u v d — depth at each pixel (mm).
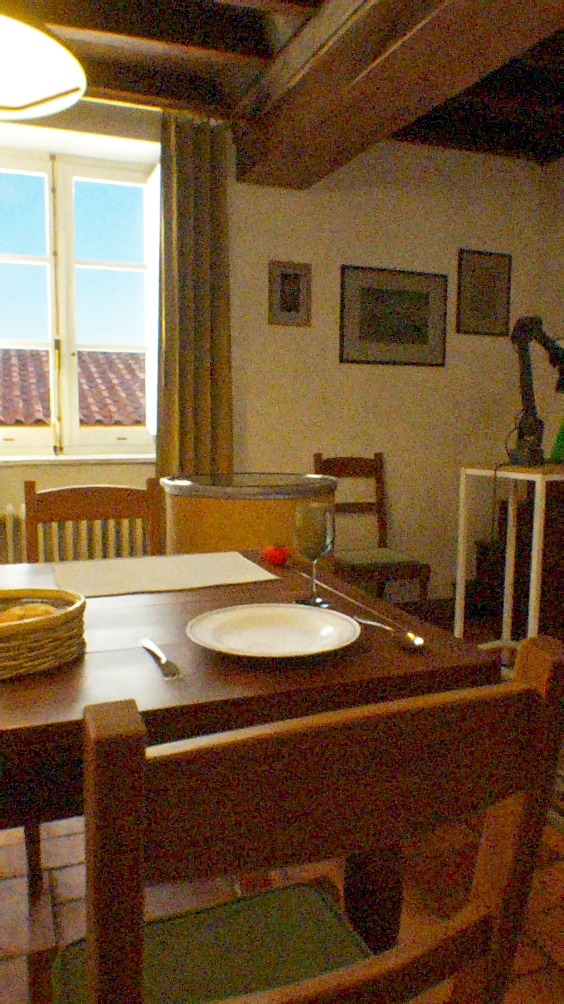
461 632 2924
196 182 2948
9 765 757
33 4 2304
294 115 2562
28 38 1259
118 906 429
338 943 869
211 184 2975
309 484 2160
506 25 1763
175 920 909
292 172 3051
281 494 2062
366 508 3577
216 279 2998
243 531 2063
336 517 3606
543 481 2512
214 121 3152
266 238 3303
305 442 3496
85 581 1426
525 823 563
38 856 1605
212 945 861
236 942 866
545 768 553
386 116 2391
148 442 3487
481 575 3828
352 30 2119
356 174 3427
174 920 909
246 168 3075
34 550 1902
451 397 3770
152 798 428
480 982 612
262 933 881
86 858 444
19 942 1455
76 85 1292
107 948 435
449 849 1793
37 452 3305
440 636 1085
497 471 2685
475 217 3695
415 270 3604
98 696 843
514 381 3906
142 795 413
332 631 1060
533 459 2706
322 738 449
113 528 3049
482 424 3862
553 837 1841
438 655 997
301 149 2749
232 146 3194
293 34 2402
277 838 448
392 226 3528
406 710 472
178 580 1442
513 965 1399
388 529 3725
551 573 3205
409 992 550
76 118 2944
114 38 2434
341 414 3549
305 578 1474
